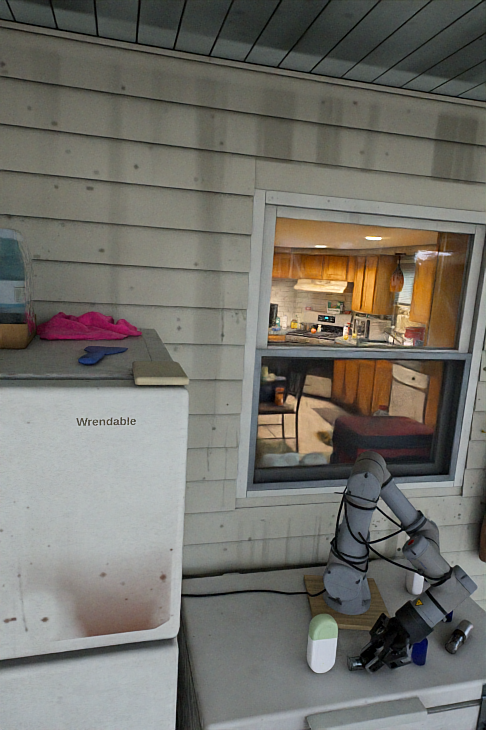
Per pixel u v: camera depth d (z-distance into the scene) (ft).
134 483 2.242
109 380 2.281
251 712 3.330
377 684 3.623
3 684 2.276
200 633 4.013
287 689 3.529
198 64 4.113
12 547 2.165
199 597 4.448
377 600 4.490
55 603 2.261
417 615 3.632
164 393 2.201
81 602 2.290
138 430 2.199
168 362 2.556
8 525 2.142
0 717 2.303
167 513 2.308
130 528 2.279
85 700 2.391
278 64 4.221
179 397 2.215
